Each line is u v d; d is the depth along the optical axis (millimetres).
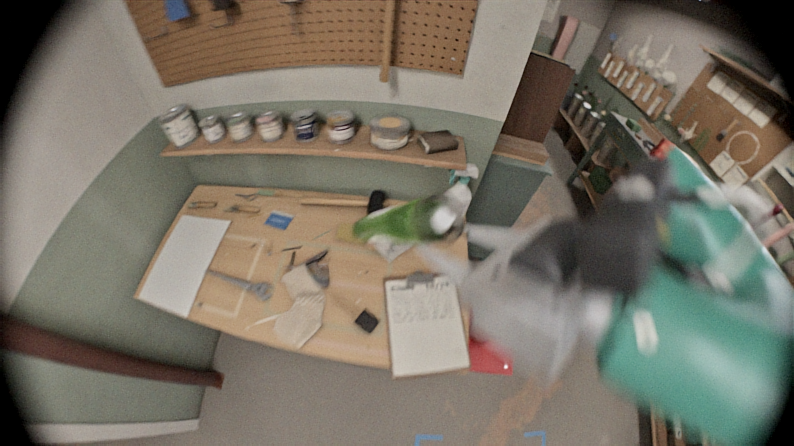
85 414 376
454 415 1152
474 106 613
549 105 824
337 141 641
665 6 987
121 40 371
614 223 67
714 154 922
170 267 716
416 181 897
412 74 558
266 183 975
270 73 561
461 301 198
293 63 521
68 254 392
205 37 424
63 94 280
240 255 776
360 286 751
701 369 58
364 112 672
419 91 599
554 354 118
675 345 72
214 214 864
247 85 588
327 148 634
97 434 392
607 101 2080
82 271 444
